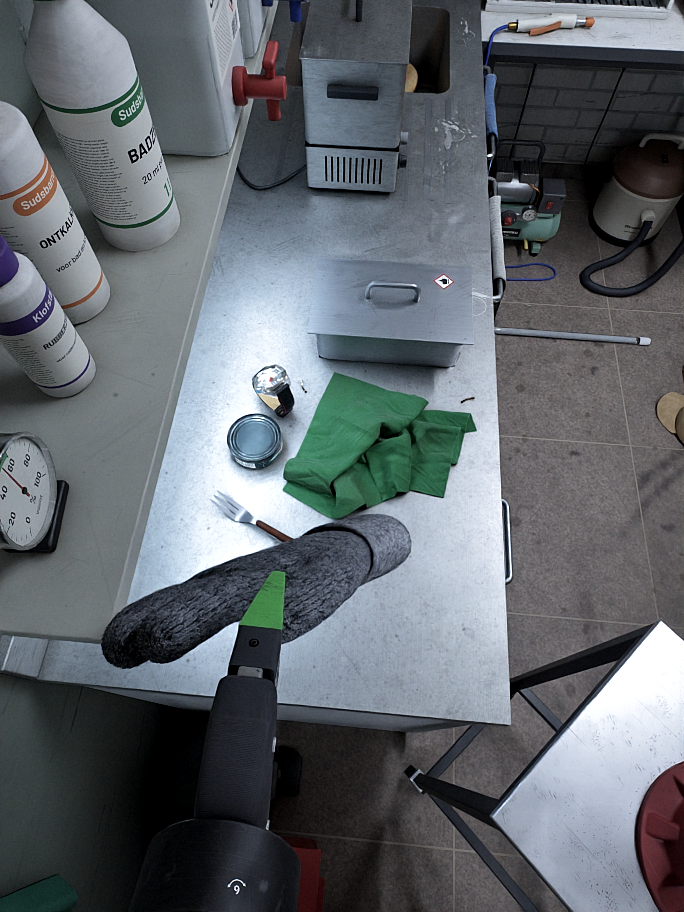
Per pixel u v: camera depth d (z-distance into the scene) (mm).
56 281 503
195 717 1567
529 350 2122
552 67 2158
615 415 1996
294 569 384
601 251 2346
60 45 436
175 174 652
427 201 1180
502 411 2004
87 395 519
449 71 1389
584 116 2307
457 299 949
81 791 973
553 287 2259
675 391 2041
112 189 532
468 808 826
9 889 776
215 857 195
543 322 2181
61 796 903
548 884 662
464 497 885
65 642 788
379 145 1086
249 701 220
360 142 1084
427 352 953
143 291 574
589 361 2099
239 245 1125
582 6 1546
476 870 1412
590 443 1947
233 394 970
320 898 1214
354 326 924
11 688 744
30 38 443
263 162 1235
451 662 776
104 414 510
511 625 1676
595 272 2295
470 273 975
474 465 909
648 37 1519
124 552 453
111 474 483
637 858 669
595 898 652
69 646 786
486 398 966
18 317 424
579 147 2423
